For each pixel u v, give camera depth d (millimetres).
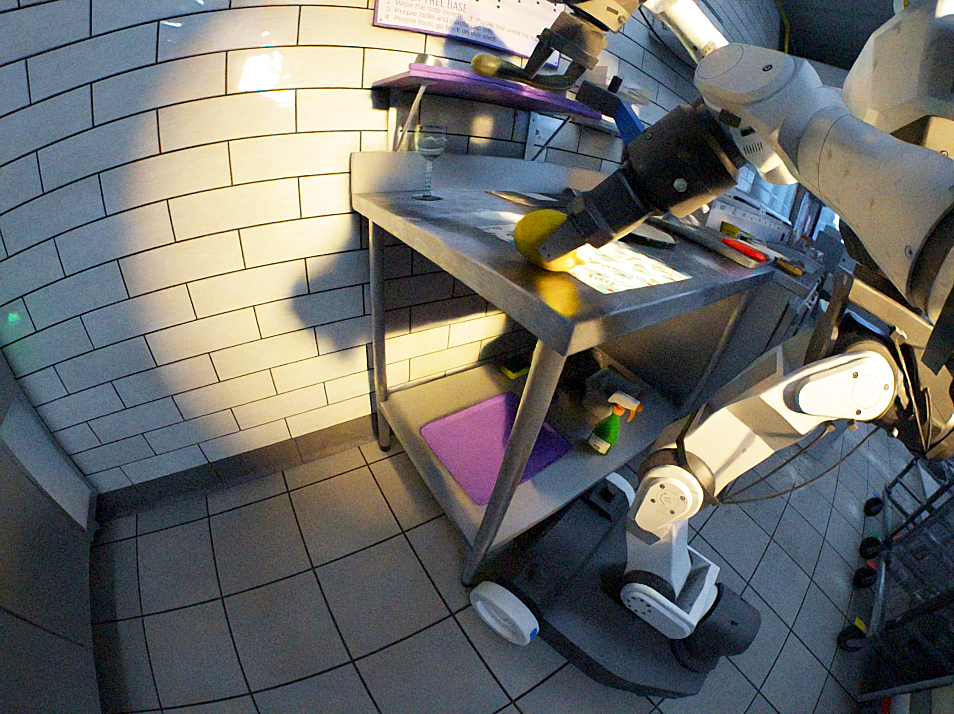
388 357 1138
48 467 528
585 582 751
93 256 498
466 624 794
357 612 792
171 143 484
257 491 1054
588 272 416
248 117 544
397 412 1078
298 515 1010
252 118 550
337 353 1022
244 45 438
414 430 1024
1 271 339
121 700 372
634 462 1298
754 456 391
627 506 929
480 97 724
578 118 915
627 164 267
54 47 189
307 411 1087
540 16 648
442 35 602
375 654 704
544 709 596
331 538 964
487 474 911
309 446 1174
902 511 724
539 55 379
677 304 415
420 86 594
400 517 1054
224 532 909
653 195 259
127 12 243
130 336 644
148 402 756
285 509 1019
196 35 367
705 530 1027
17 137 237
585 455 990
